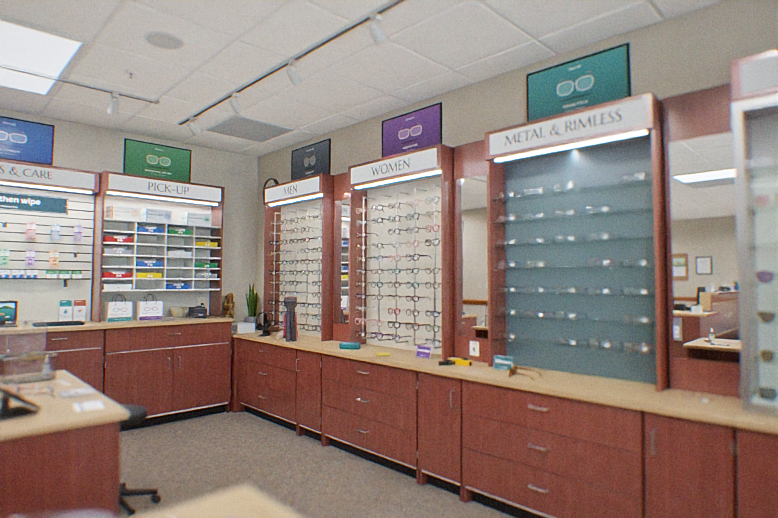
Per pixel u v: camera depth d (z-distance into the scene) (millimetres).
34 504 1800
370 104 3902
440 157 3380
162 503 2805
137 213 4461
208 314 5122
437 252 3628
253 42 2866
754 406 1958
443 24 2660
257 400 4512
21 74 3267
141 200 4690
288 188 4720
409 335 3798
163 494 2924
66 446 1883
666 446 2087
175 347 4423
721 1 2403
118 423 2019
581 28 2685
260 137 4787
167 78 3378
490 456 2716
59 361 3769
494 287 3114
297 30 2727
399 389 3232
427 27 2693
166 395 4333
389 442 3280
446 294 3368
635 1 2423
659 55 2610
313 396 3901
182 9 2501
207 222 4917
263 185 5514
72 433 1899
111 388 4022
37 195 4092
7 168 3826
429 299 3667
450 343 3381
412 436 3135
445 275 3367
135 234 4418
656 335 2381
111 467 1992
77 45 2868
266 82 3460
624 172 2692
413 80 3424
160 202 4815
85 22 2614
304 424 3975
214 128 4488
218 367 4682
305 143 4955
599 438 2294
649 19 2577
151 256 4506
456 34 2769
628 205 2671
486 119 3400
